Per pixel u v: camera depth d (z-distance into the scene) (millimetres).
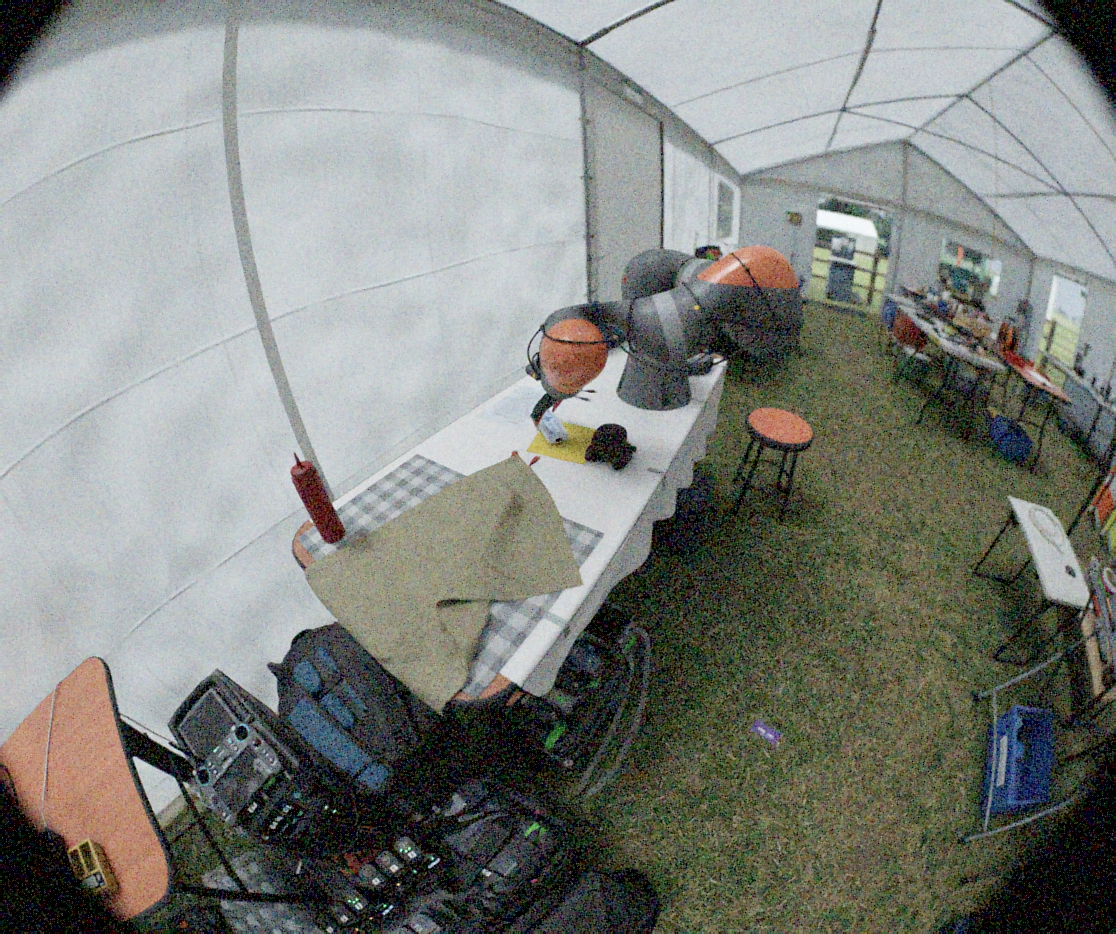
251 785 331
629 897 391
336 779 425
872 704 808
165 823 340
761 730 859
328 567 637
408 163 842
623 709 980
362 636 527
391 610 564
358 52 575
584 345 669
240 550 727
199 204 464
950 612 974
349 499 815
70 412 333
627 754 873
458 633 517
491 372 1404
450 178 979
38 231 172
